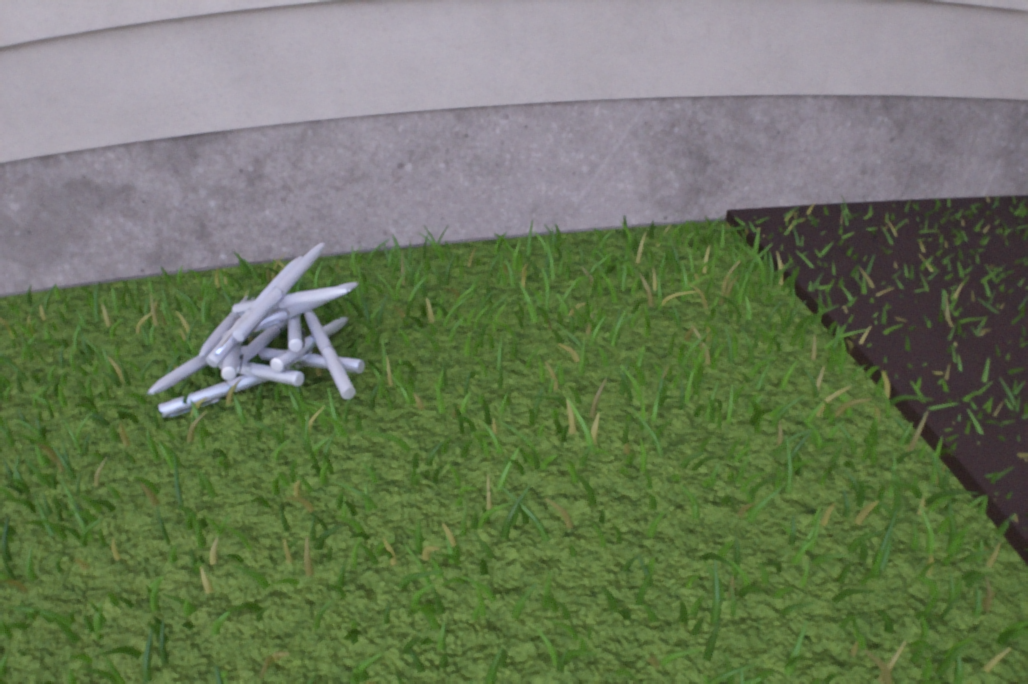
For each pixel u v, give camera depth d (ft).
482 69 2.345
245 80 2.224
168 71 2.160
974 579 1.379
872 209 2.825
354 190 2.508
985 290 2.305
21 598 1.399
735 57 2.461
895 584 1.420
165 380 1.835
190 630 1.359
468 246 2.657
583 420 1.773
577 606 1.415
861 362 2.030
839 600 1.381
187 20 2.096
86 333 2.233
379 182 2.508
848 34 2.478
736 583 1.447
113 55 2.099
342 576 1.442
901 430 1.810
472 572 1.487
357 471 1.729
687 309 2.295
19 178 2.237
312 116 2.322
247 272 2.505
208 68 2.182
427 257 2.469
